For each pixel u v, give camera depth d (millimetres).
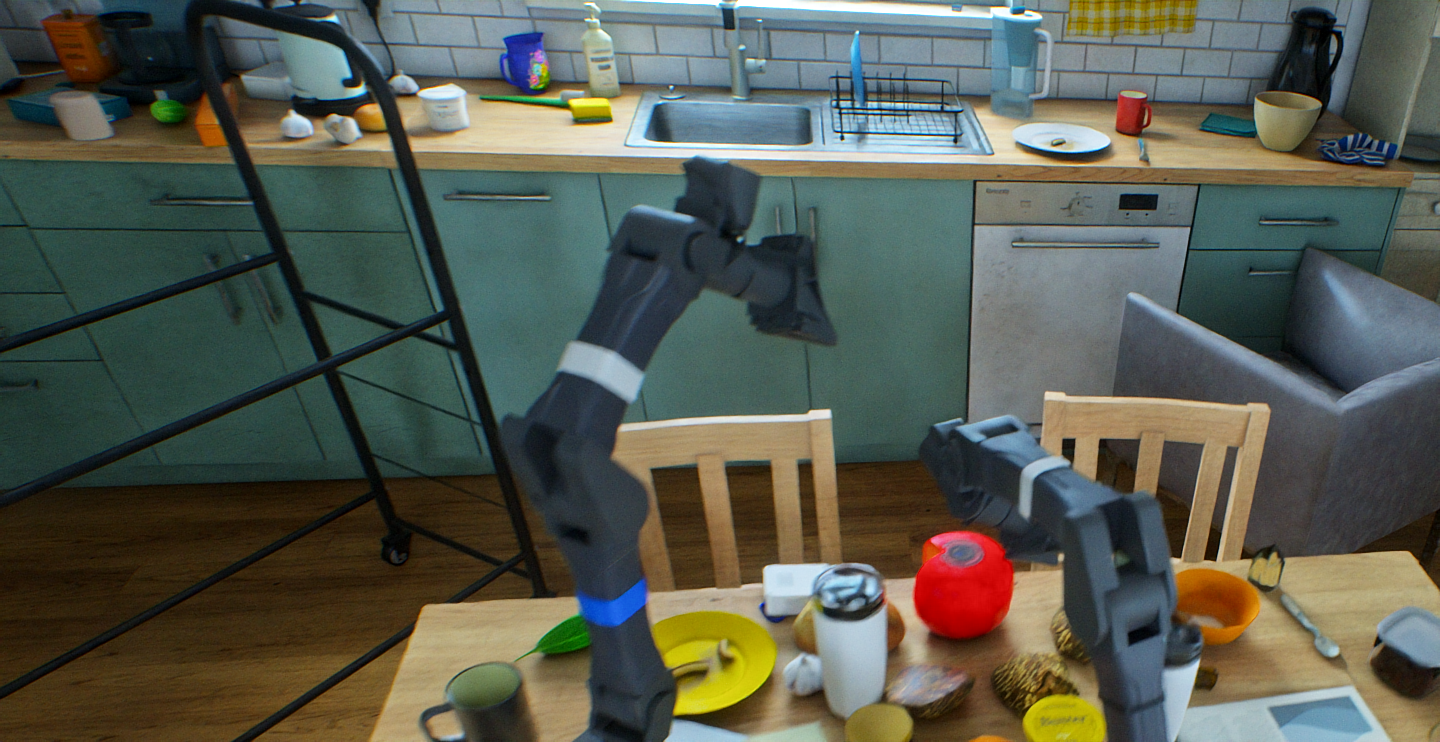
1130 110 2817
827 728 1312
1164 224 2779
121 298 2425
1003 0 3002
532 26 2724
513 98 2641
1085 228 2750
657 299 945
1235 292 2955
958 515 1142
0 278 2351
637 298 933
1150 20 2930
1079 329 2939
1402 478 2410
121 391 2562
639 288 933
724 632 1415
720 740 1263
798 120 2847
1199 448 2475
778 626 1451
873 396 2955
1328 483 2217
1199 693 1415
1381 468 2316
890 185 2584
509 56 2635
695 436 1647
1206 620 1526
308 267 2457
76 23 2420
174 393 2589
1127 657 950
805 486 3045
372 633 2436
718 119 2810
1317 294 2779
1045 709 1263
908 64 2950
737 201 1015
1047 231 2736
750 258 1052
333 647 2391
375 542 2692
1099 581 915
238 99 2463
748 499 2972
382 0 2618
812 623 1367
